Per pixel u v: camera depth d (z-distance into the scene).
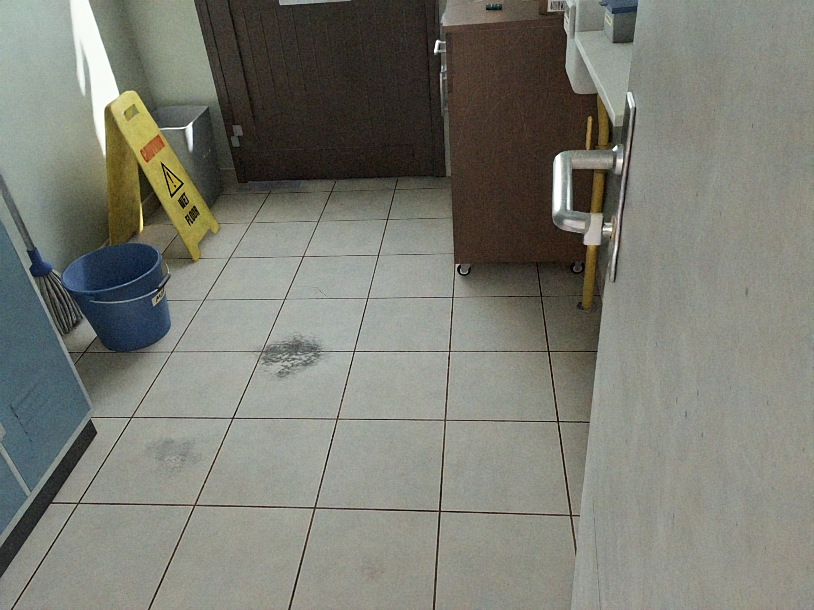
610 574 0.612
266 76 2.960
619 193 0.610
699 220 0.325
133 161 2.665
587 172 2.097
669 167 0.407
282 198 3.075
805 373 0.193
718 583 0.272
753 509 0.233
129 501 1.655
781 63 0.225
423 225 2.747
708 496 0.291
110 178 2.495
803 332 0.196
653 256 0.448
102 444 1.829
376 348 2.085
